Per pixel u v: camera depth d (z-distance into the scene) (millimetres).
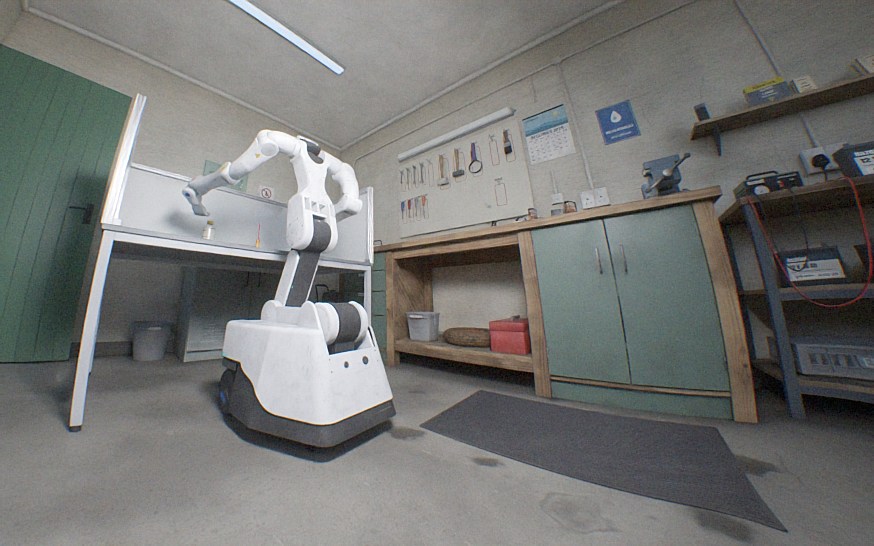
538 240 1401
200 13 1975
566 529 470
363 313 1064
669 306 979
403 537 488
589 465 672
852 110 892
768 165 1102
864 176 658
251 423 837
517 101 2201
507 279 2017
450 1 1882
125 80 2222
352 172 1527
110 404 1037
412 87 2749
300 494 615
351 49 2321
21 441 671
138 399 1123
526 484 630
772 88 1039
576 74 1894
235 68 2521
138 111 1102
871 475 465
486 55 2328
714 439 677
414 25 2084
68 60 1942
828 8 965
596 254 1177
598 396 1107
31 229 1548
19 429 731
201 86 2682
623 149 1621
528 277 1403
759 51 1150
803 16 1019
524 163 2048
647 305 1033
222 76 2615
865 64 827
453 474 693
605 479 603
